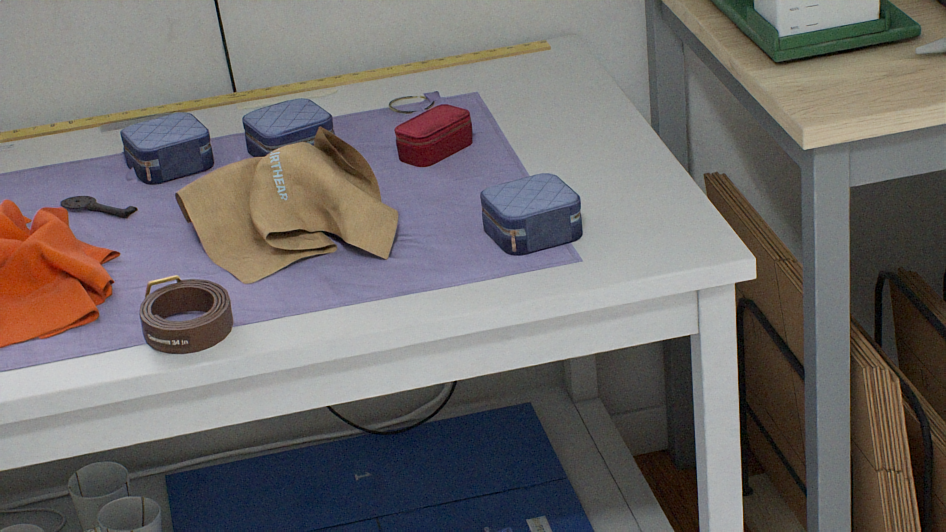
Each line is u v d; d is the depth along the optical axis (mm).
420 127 2540
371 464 3000
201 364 2149
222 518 2912
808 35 2396
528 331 2247
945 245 3234
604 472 2937
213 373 2156
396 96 2759
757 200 3120
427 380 2247
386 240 2325
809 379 2457
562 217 2292
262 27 2818
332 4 2825
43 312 2266
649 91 2954
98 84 2803
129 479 3046
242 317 2229
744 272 2246
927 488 2628
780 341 2776
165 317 2232
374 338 2180
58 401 2130
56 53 2770
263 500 2943
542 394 3148
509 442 3017
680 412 3174
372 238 2317
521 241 2287
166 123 2612
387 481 2955
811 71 2392
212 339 2174
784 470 3014
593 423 3059
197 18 2792
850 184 2324
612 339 2276
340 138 2647
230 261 2349
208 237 2372
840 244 2350
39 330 2239
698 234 2305
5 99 2784
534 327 2246
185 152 2566
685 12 2624
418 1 2851
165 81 2822
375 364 2223
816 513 2531
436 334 2195
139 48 2793
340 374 2219
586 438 3023
